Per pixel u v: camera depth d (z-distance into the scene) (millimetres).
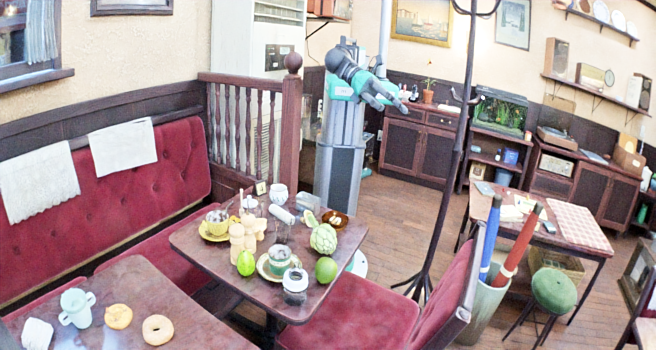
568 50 1881
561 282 931
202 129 1621
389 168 3157
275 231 1094
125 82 1244
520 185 2410
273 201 1262
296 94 1296
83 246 1012
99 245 1088
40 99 873
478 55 2706
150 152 1325
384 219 2408
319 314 1009
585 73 1818
